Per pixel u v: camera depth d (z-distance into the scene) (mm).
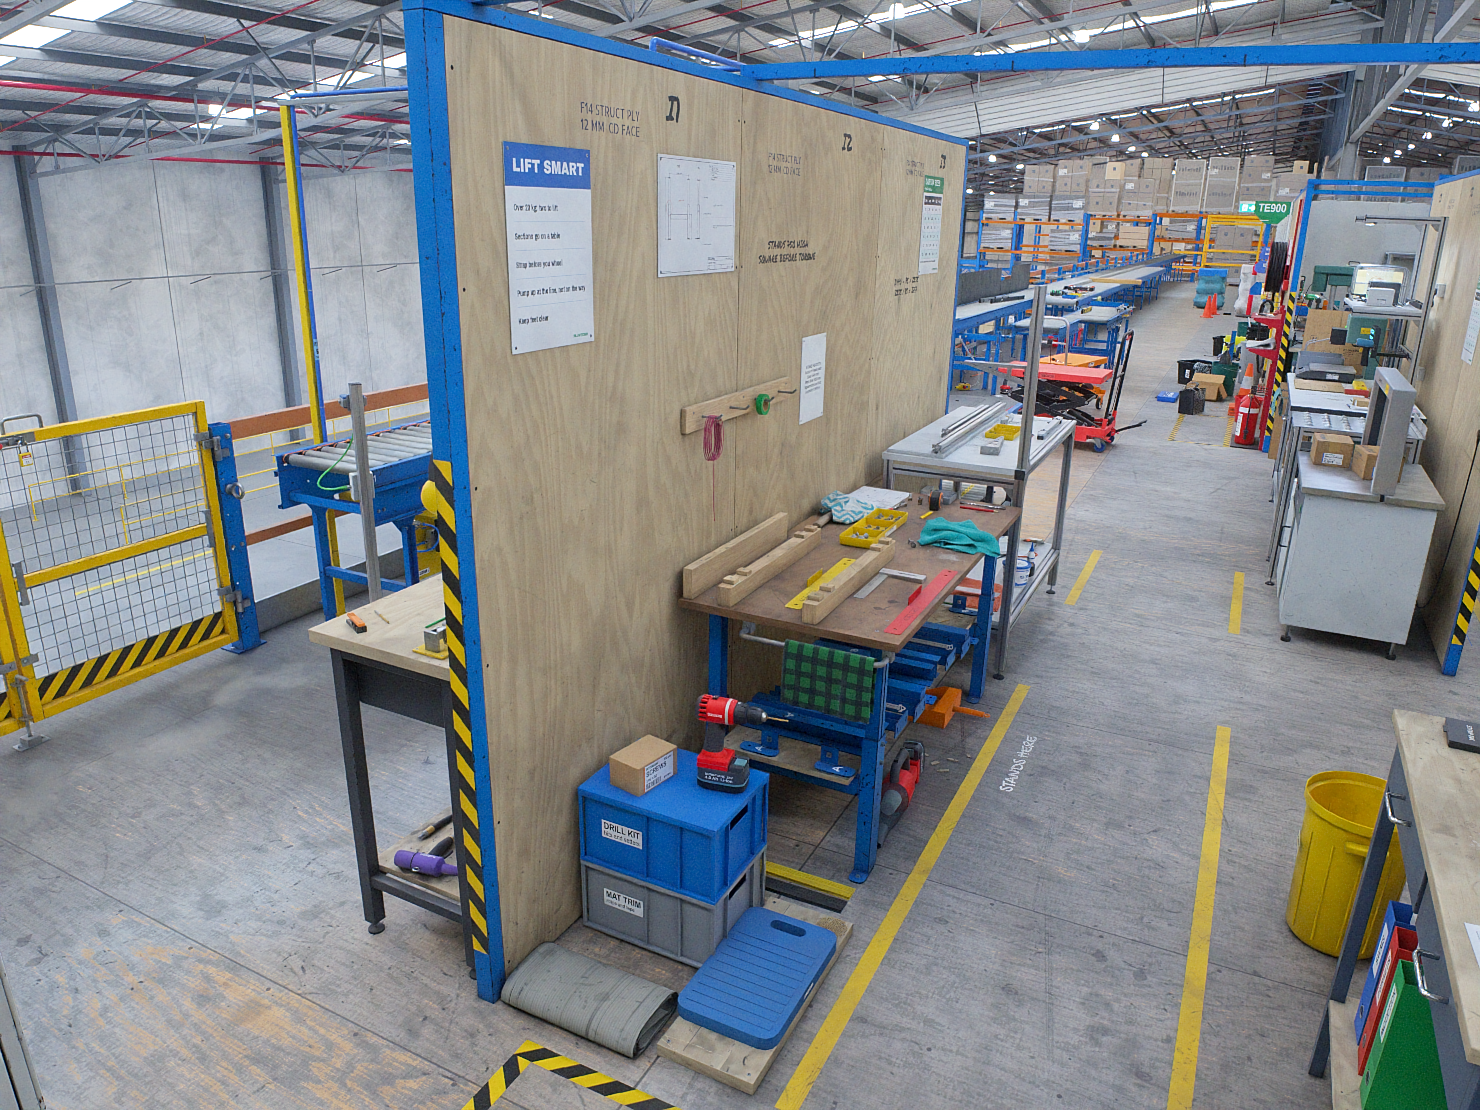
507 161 2002
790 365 3401
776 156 3059
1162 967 2594
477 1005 2433
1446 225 5550
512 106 1993
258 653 4337
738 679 3435
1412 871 1686
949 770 3530
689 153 2613
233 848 3006
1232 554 5899
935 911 2804
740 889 2641
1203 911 2810
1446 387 5319
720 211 2801
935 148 4419
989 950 2654
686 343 2759
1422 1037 1799
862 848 2939
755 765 3035
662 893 2558
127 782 3333
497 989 2440
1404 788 1866
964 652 3674
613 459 2530
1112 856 3058
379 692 2437
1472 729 1881
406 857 2595
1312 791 2703
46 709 3605
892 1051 2322
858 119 3586
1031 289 16798
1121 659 4449
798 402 3511
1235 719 3920
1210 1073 2260
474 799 2254
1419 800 1670
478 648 2175
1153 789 3425
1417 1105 1836
